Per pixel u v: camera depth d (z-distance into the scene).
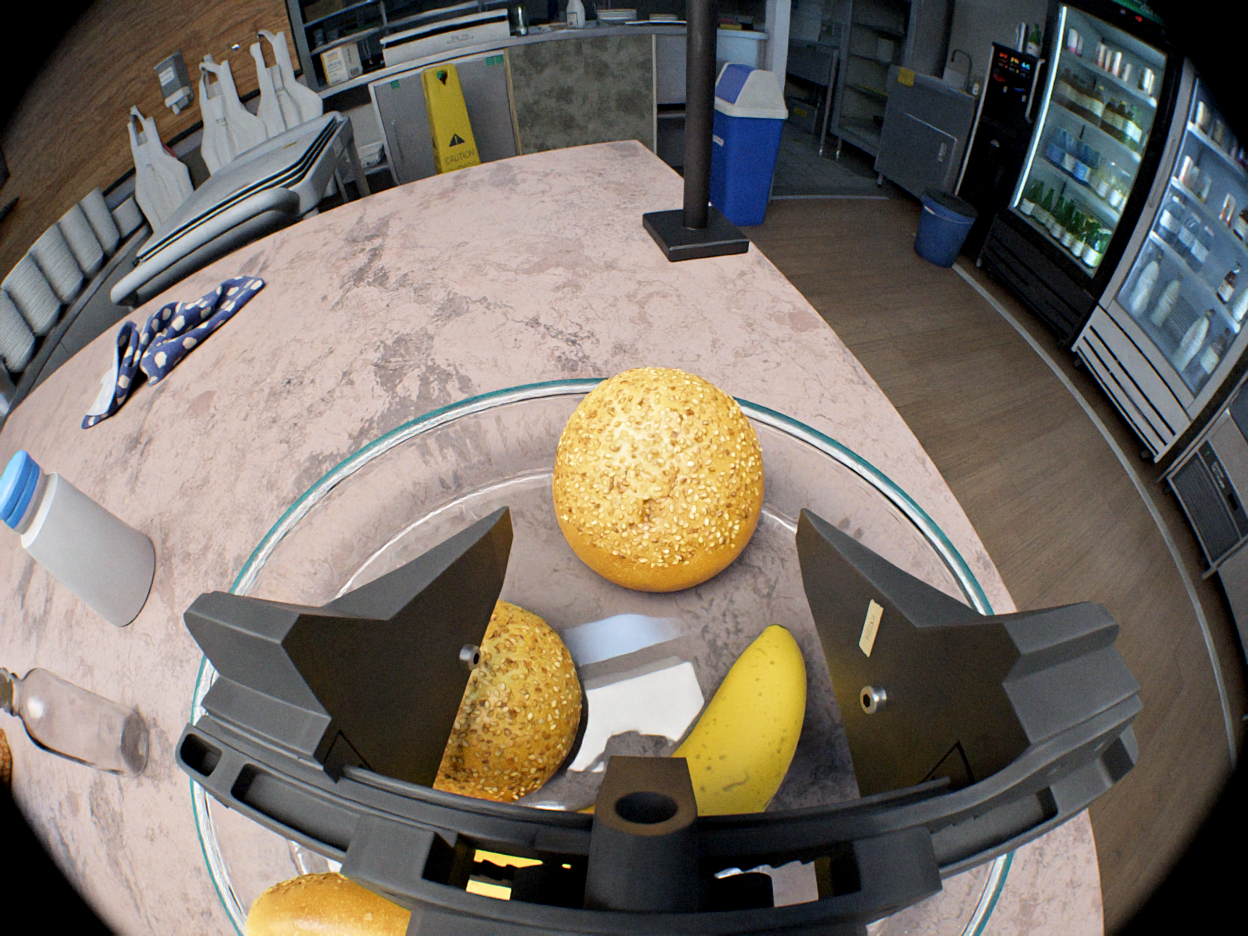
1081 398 1.360
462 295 0.289
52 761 0.078
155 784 0.102
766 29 1.493
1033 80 0.959
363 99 1.530
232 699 0.054
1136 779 0.486
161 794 0.100
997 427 1.291
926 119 1.831
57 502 0.107
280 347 0.276
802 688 0.117
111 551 0.141
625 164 0.423
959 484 1.171
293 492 0.202
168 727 0.123
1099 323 1.212
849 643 0.089
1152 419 1.019
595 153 0.450
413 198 0.412
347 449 0.216
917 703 0.062
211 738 0.052
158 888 0.065
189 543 0.183
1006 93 1.274
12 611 0.130
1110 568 0.924
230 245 0.601
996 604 0.152
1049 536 1.032
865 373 0.233
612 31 1.411
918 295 1.740
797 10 3.098
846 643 0.090
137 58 0.615
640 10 4.861
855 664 0.085
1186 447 0.891
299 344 0.275
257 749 0.053
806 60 2.715
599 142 1.836
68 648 0.131
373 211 0.405
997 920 0.067
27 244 0.760
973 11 1.328
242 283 0.348
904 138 2.051
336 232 0.386
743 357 0.242
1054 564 0.976
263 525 0.190
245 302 0.322
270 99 1.133
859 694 0.082
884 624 0.076
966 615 0.066
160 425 0.241
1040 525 1.058
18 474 0.083
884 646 0.075
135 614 0.152
